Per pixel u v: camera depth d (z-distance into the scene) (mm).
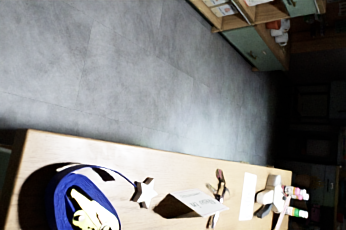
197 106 2058
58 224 304
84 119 1260
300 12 1717
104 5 1335
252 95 2977
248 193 857
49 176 329
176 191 542
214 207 529
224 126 2437
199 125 2088
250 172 868
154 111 1657
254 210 906
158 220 499
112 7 1376
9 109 1001
